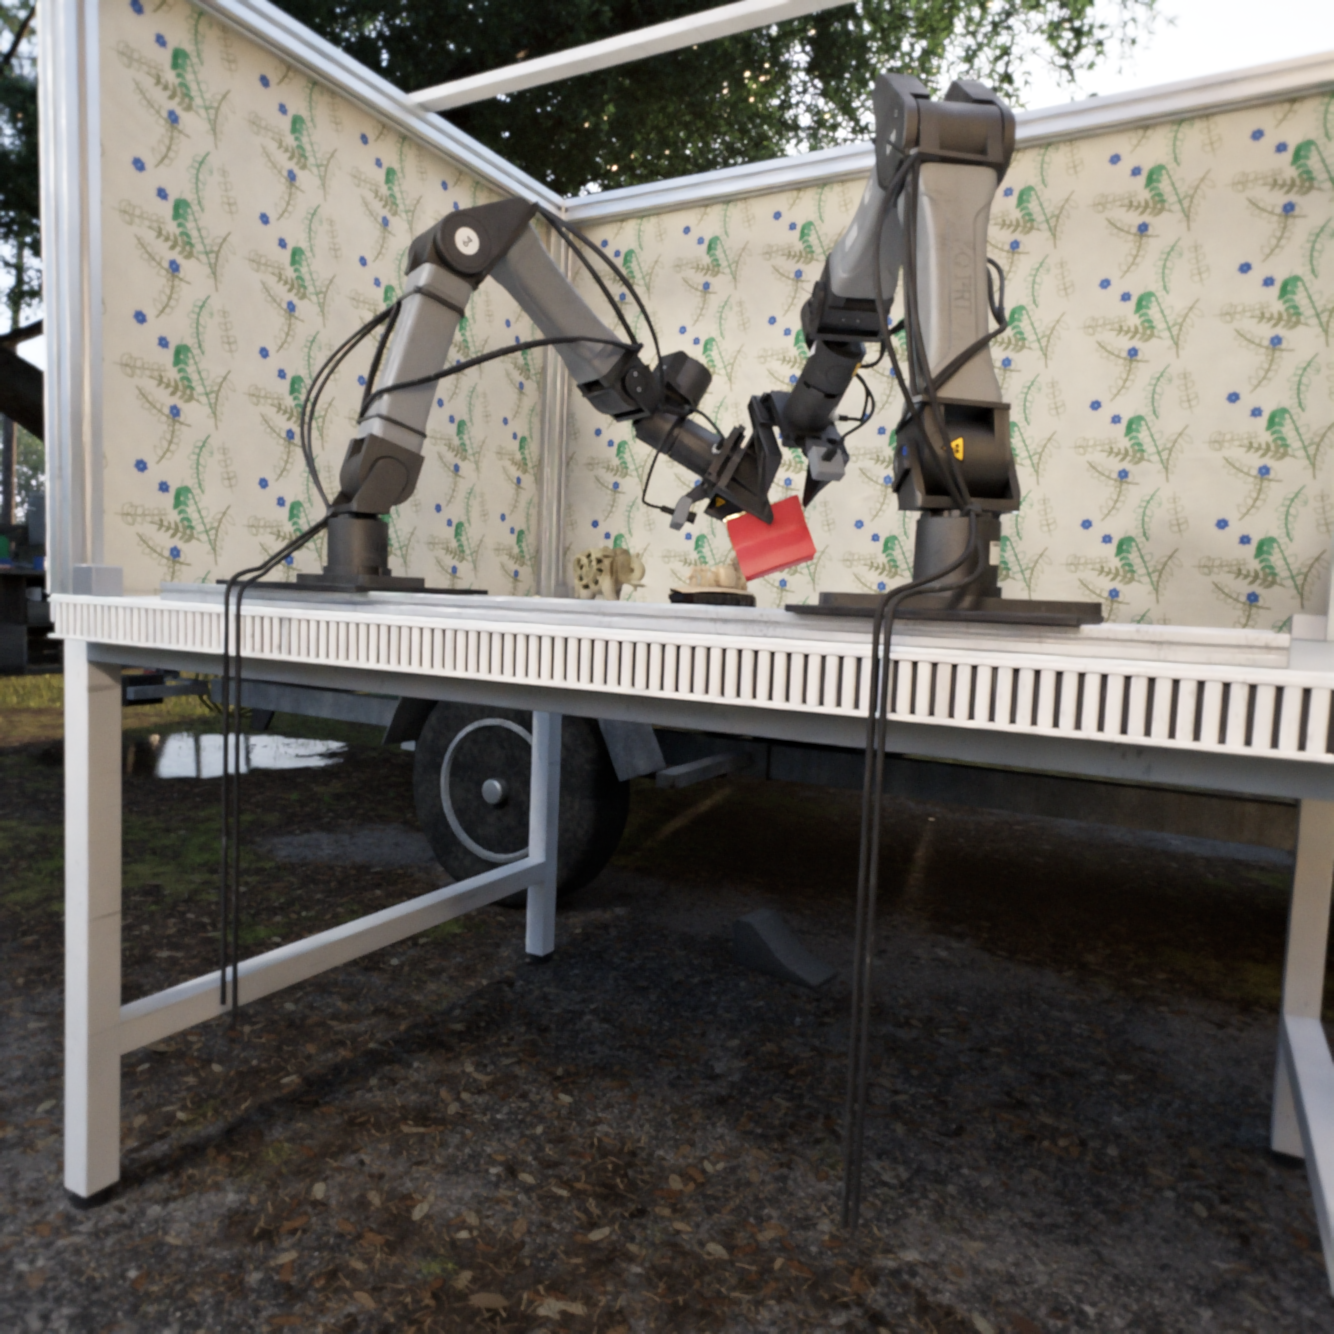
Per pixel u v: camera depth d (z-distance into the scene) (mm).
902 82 799
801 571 1745
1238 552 1423
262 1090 1477
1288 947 1373
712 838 3102
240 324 1339
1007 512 730
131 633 1028
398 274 1588
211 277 1296
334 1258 1120
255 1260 1113
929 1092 1550
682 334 1837
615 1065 1594
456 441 1737
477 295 1759
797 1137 1405
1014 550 1570
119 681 1169
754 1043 1692
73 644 1143
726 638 728
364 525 1006
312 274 1438
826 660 661
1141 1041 1768
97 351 1133
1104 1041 1761
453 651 820
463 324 1732
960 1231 1212
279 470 1411
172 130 1236
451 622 855
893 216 895
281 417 1407
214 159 1289
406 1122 1404
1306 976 1364
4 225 10112
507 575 1892
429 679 884
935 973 2047
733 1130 1416
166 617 996
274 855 2722
